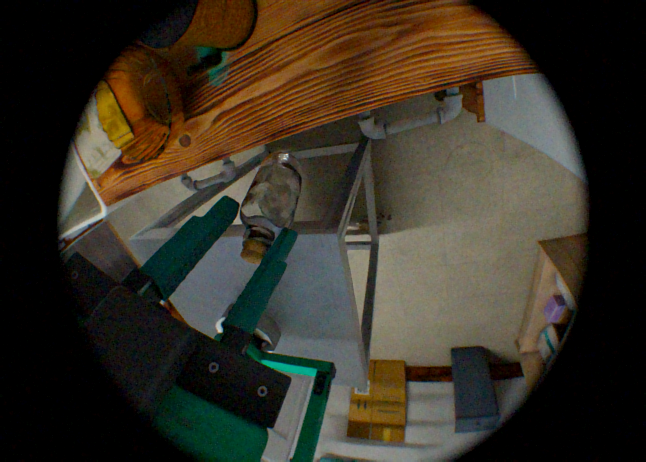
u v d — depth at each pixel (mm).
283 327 604
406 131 1055
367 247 1286
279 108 272
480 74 205
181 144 330
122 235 2095
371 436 1670
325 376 488
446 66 210
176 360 64
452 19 185
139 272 100
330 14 210
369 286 1014
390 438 1615
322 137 1164
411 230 1322
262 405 80
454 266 1379
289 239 149
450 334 1710
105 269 2637
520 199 1075
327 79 243
